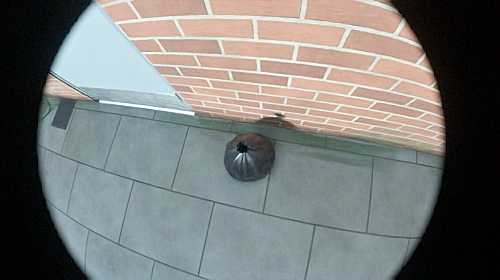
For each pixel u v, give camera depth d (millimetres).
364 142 1035
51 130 1446
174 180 1144
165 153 1201
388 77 485
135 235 1088
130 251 1066
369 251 883
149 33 526
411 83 473
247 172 843
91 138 1331
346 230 932
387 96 573
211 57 597
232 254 986
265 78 652
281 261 941
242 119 1128
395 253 851
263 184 1061
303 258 929
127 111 1338
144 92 1059
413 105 571
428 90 467
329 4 333
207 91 852
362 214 939
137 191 1162
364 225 923
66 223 1181
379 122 766
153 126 1268
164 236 1063
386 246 872
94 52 700
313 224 967
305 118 915
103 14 467
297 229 973
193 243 1030
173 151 1196
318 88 639
